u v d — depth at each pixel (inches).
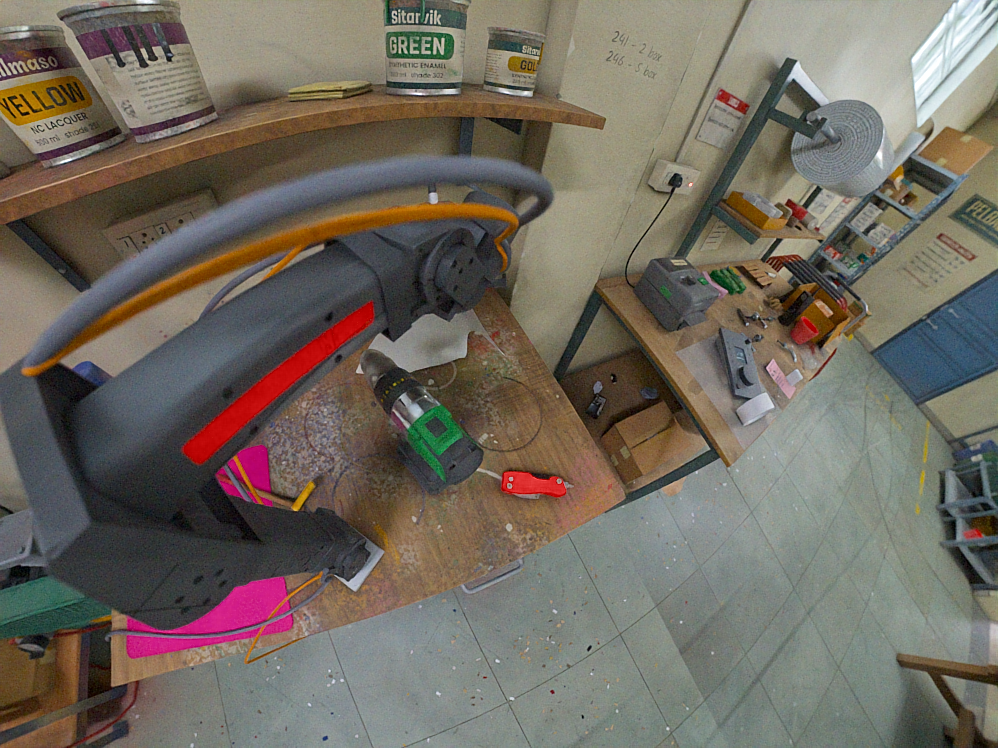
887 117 29.79
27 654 16.84
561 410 24.74
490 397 24.68
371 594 15.98
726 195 34.44
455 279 8.32
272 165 14.40
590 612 42.98
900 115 30.42
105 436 2.71
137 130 6.42
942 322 74.57
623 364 64.95
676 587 45.49
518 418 23.94
